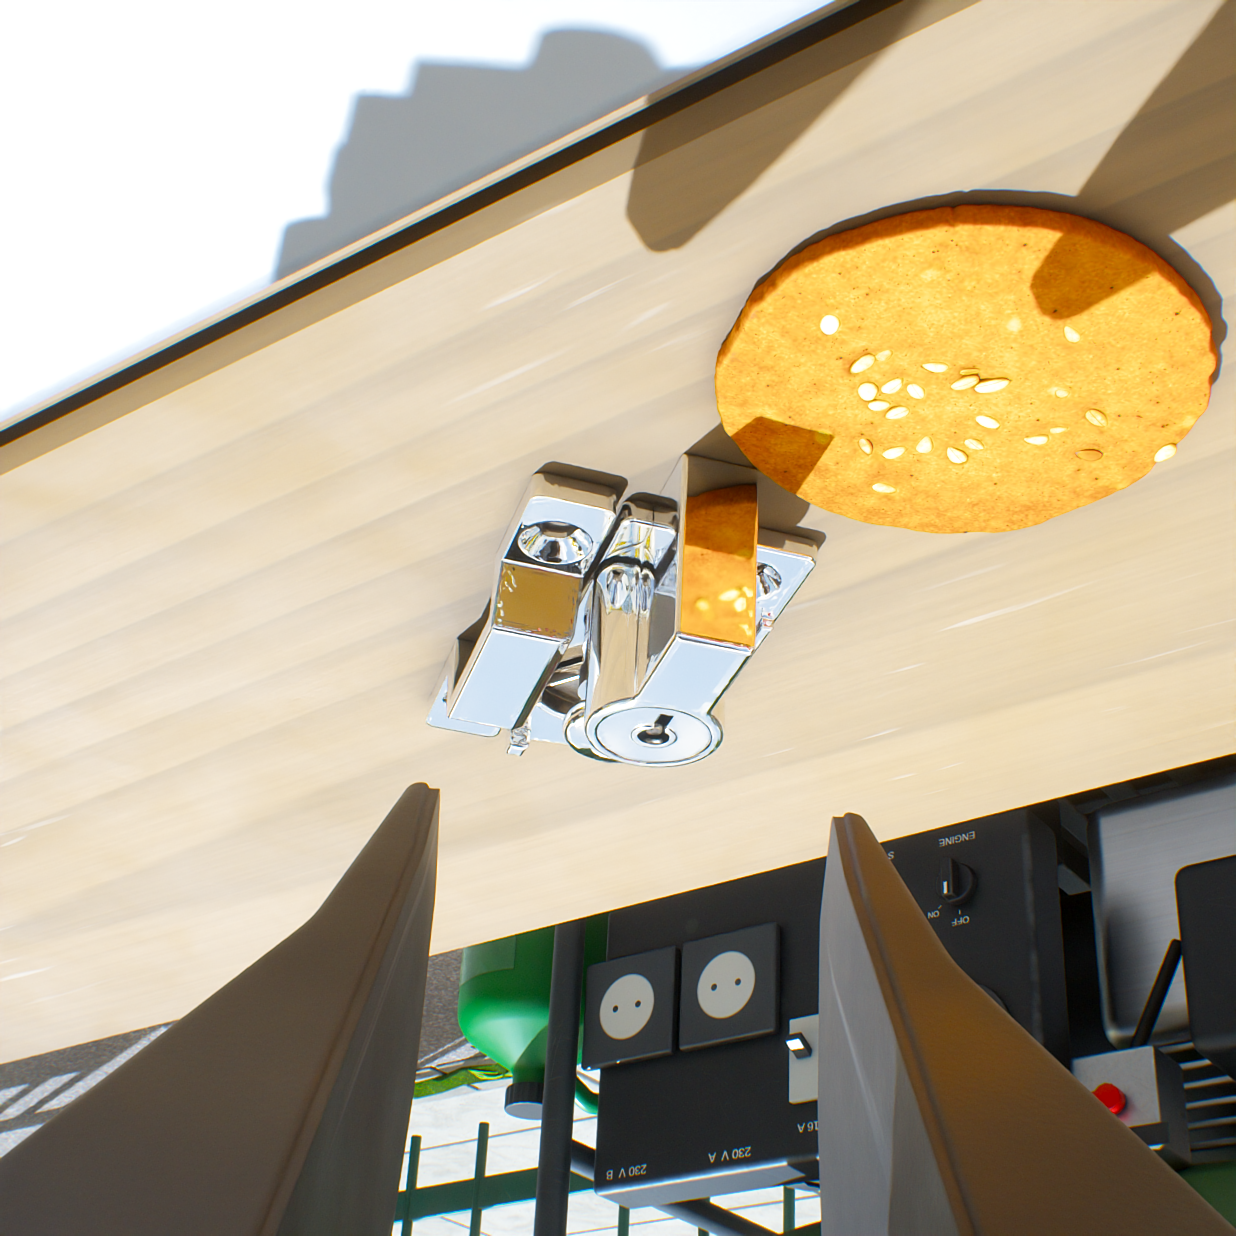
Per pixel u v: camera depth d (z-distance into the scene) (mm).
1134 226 188
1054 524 230
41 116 105
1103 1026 1421
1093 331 196
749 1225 1662
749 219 190
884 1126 154
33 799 302
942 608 246
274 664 265
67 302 118
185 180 109
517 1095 1672
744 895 1515
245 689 271
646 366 209
